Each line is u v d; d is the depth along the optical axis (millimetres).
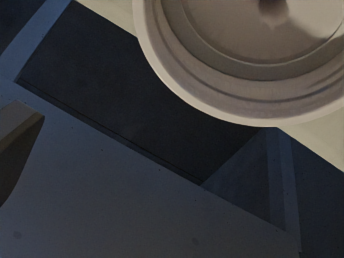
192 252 416
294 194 634
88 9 954
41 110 427
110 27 980
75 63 1050
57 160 394
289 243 526
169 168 1247
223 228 471
